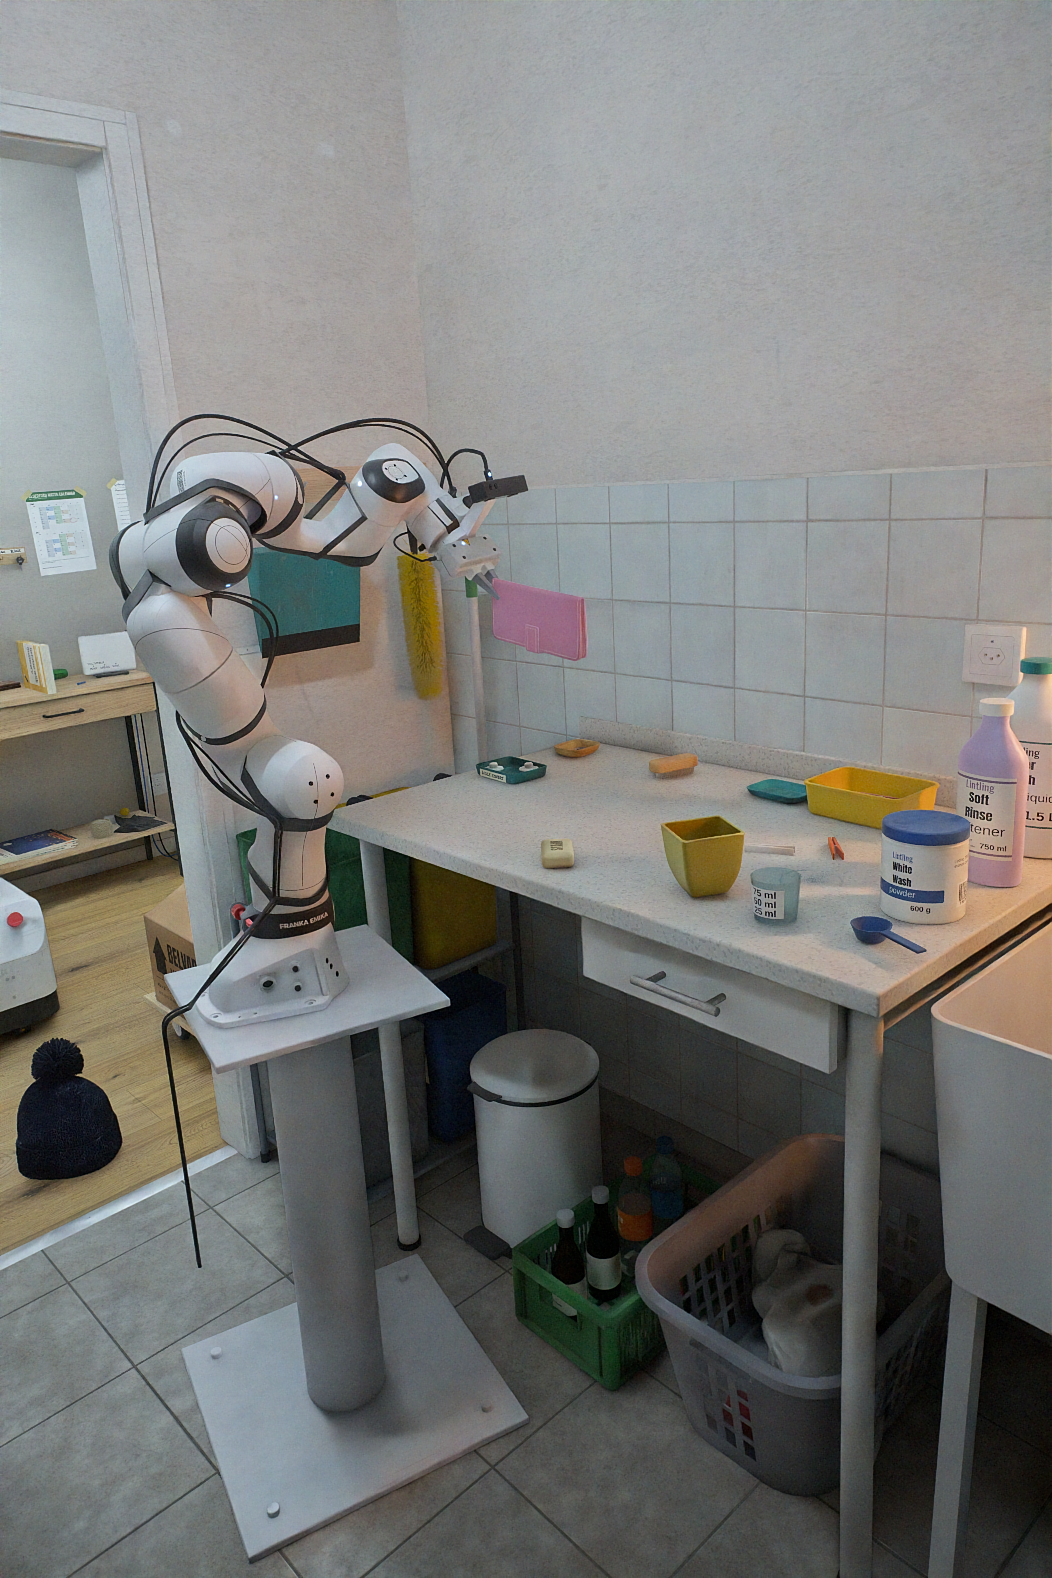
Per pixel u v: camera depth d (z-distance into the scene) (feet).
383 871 6.562
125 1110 9.048
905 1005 4.580
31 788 14.013
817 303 5.842
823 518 6.083
